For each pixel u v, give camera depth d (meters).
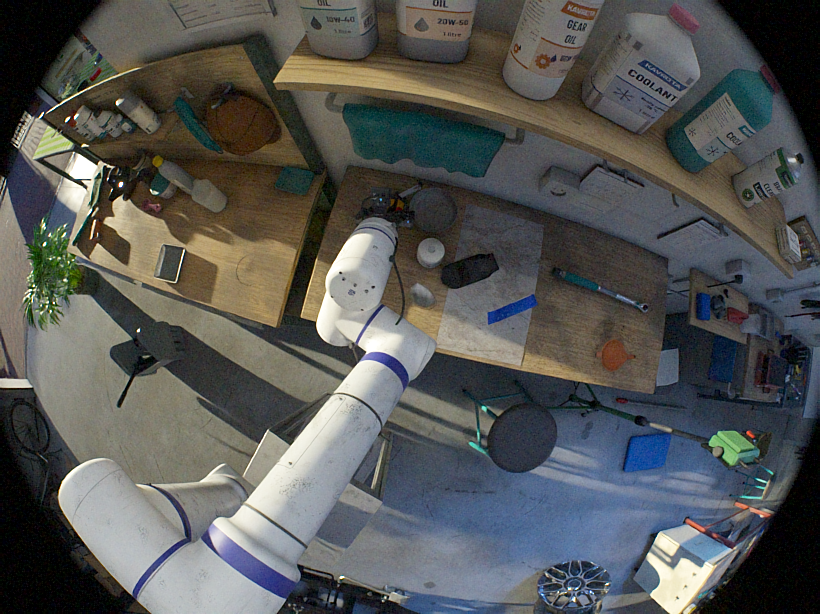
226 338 1.712
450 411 1.667
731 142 0.220
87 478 0.170
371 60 0.338
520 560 1.521
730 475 1.533
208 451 1.613
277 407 1.662
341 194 0.901
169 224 0.914
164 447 1.604
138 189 0.937
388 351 0.544
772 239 0.315
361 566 1.520
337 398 0.449
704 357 1.148
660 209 0.644
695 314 0.837
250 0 0.316
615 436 1.634
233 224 0.911
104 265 0.895
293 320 1.010
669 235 0.723
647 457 1.575
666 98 0.240
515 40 0.266
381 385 0.483
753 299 0.836
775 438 1.540
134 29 0.307
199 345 1.704
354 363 1.700
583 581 1.243
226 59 0.441
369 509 0.867
